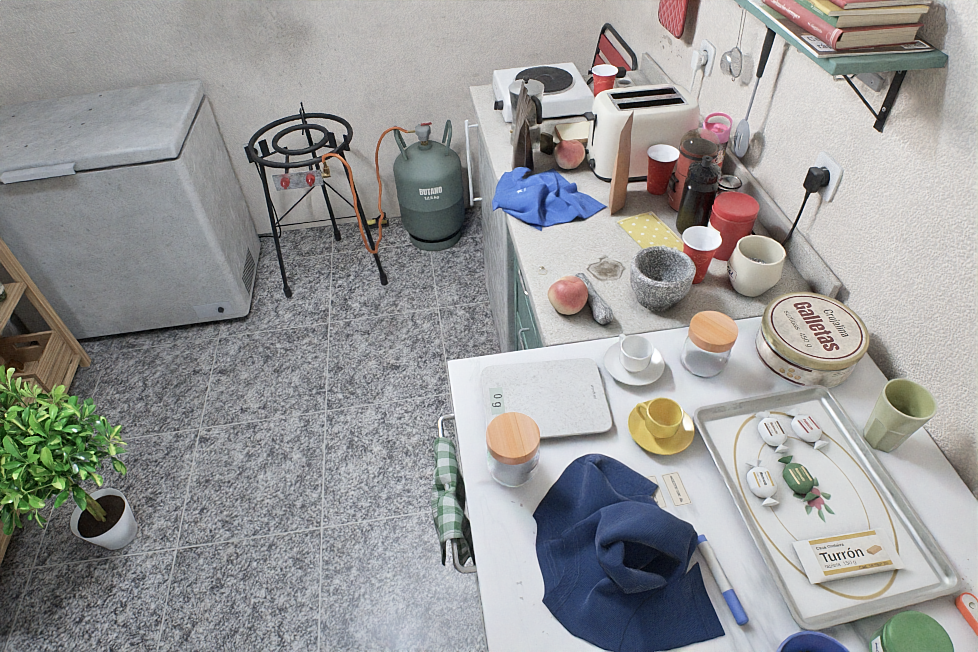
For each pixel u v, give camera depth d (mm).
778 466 1002
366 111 2648
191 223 2186
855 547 883
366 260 2833
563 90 1836
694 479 996
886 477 961
